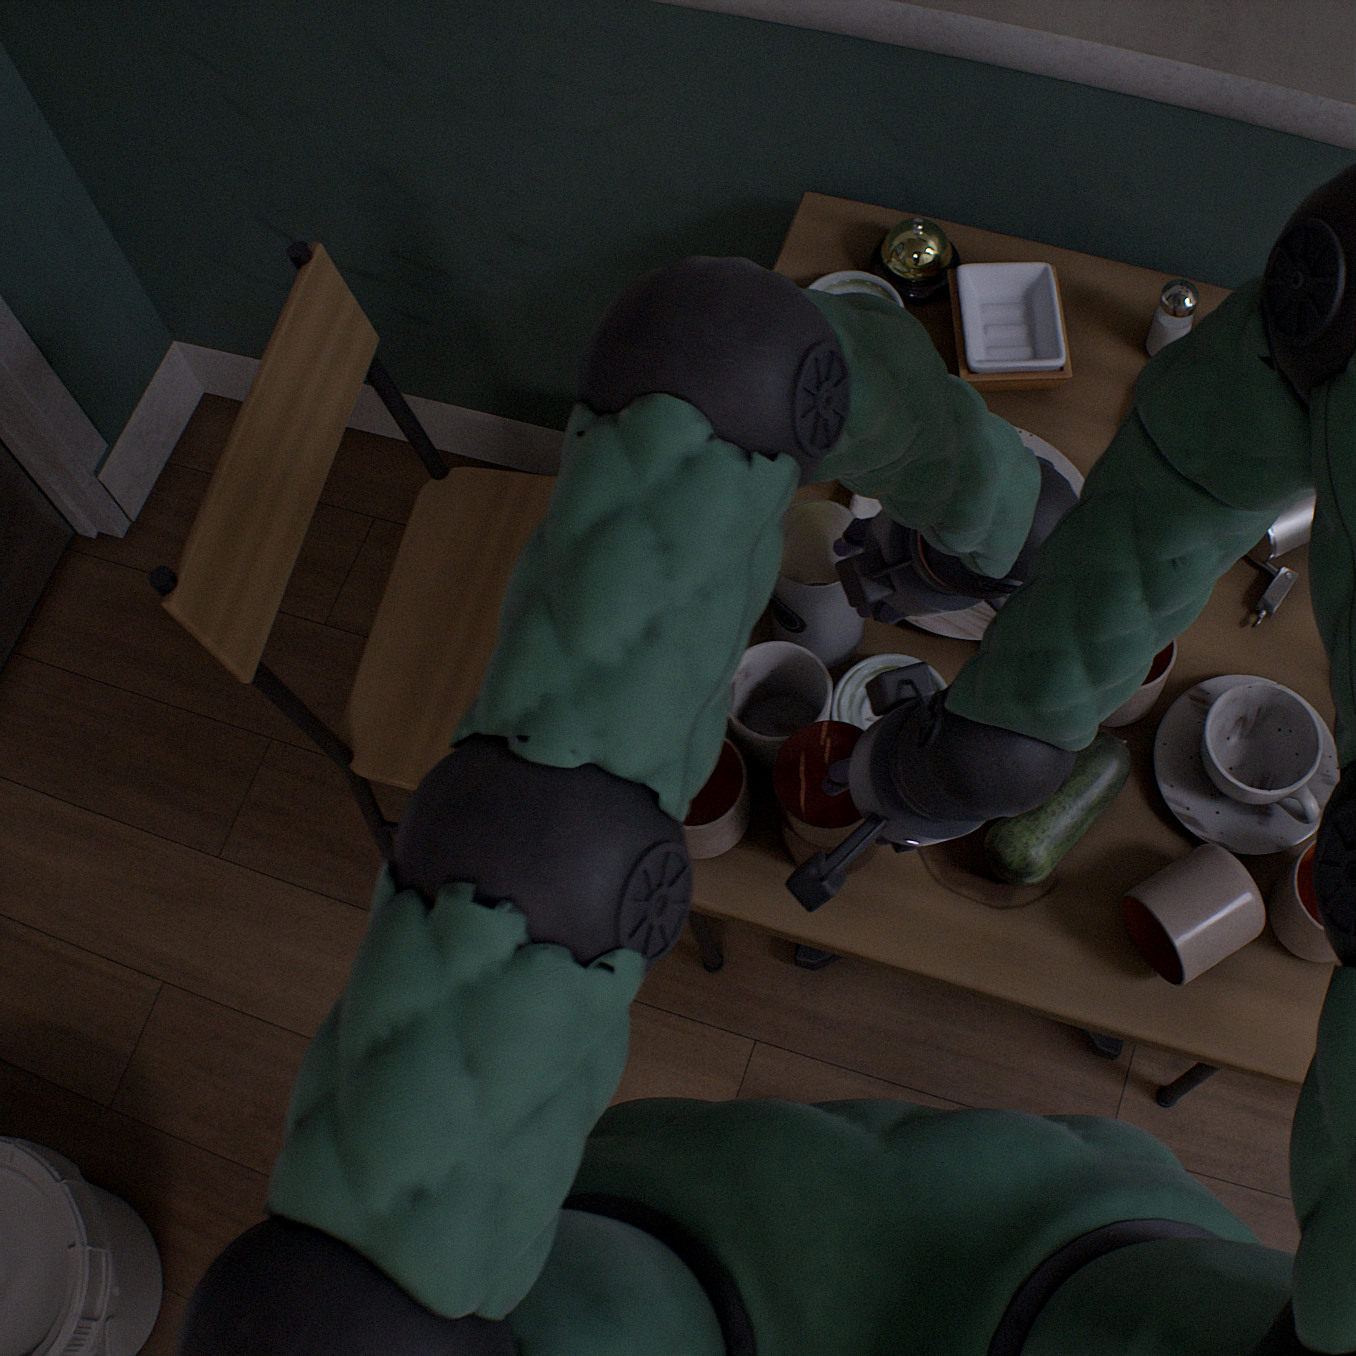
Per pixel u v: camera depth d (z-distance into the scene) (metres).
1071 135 1.321
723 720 0.558
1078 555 0.651
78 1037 1.955
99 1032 1.956
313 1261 0.476
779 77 1.382
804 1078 1.857
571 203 1.657
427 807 0.523
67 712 2.155
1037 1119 0.707
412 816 0.528
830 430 0.571
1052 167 1.365
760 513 0.553
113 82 1.709
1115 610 0.645
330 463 1.469
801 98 1.397
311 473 1.439
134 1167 1.878
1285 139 1.232
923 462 0.696
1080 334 1.377
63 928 2.020
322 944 1.981
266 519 1.376
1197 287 1.389
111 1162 1.883
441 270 1.858
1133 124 1.283
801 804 1.094
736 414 0.543
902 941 1.167
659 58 1.410
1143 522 0.611
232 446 1.315
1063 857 1.182
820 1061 1.864
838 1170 0.681
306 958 1.975
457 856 0.507
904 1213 0.665
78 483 2.123
